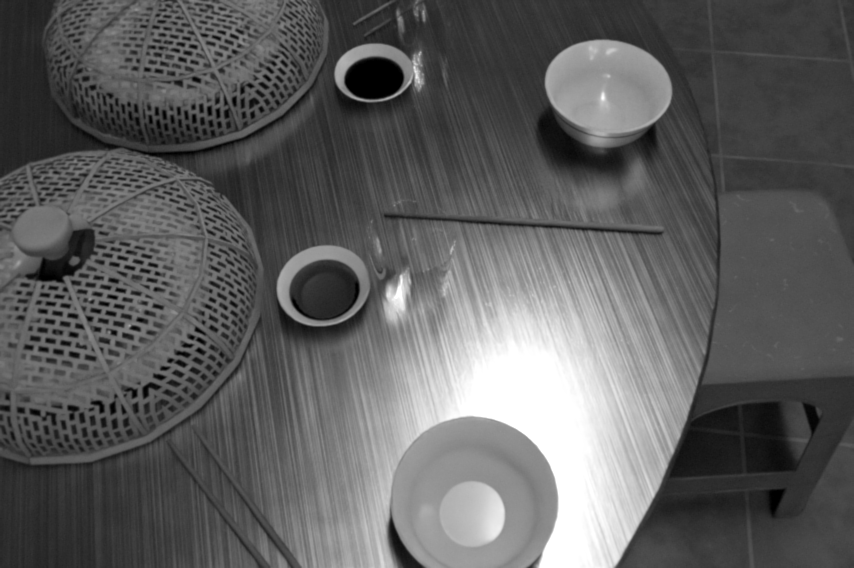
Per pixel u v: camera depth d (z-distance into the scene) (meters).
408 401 0.632
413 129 0.771
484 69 0.809
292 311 0.653
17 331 0.580
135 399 0.588
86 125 0.766
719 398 0.994
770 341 0.981
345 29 0.841
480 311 0.671
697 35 1.873
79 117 0.772
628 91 0.765
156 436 0.613
